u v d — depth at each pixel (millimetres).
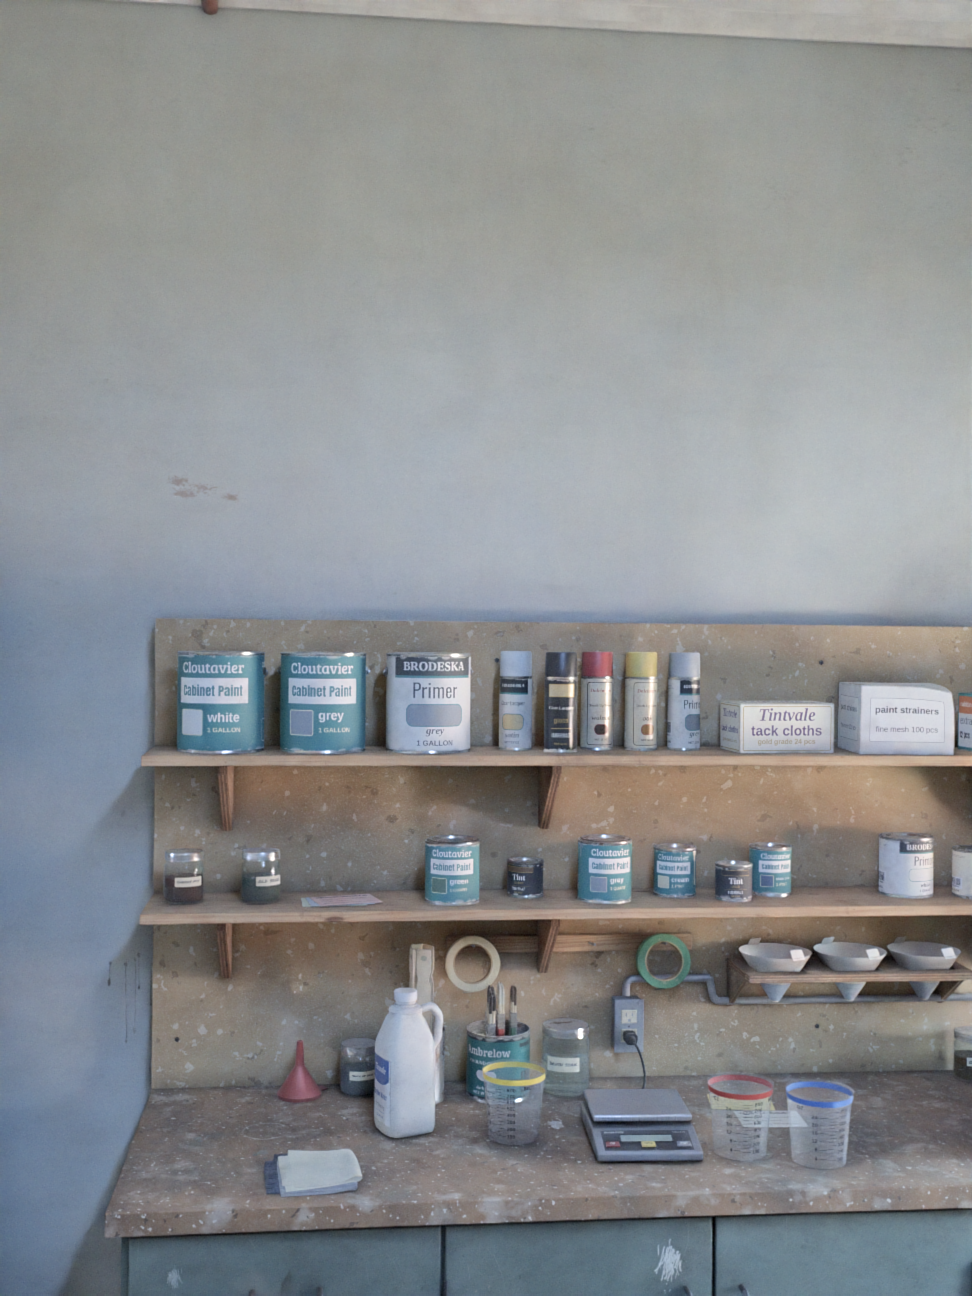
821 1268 2516
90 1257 3028
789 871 3027
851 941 3149
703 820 3109
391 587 3075
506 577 3102
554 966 3078
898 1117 2863
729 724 2999
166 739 2982
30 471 2990
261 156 3032
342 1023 3031
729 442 3151
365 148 3055
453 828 3050
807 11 3121
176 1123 2785
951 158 3195
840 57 3164
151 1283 2391
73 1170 3021
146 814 3026
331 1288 2424
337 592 3063
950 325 3201
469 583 3093
